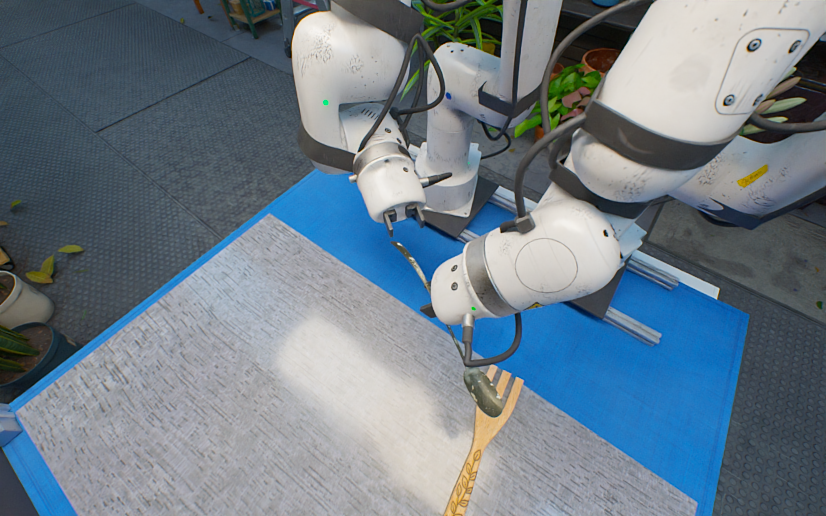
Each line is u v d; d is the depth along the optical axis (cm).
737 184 32.2
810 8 14.0
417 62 245.2
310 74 31.4
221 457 44.9
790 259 145.0
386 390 49.4
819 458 103.9
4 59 255.3
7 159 189.4
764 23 14.4
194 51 257.8
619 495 42.1
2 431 44.8
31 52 260.1
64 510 41.9
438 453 44.9
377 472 43.7
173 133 200.3
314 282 59.9
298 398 49.0
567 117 162.4
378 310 56.7
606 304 54.0
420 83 41.2
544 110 27.5
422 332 54.4
